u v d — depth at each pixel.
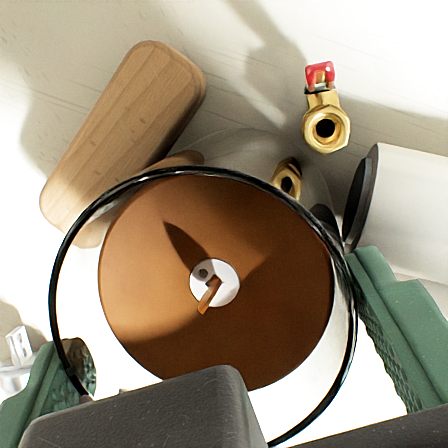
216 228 0.177
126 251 0.180
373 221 0.216
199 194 0.173
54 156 0.281
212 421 0.067
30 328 0.306
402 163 0.220
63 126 0.277
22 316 0.305
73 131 0.276
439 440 0.081
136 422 0.071
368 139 0.259
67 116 0.275
